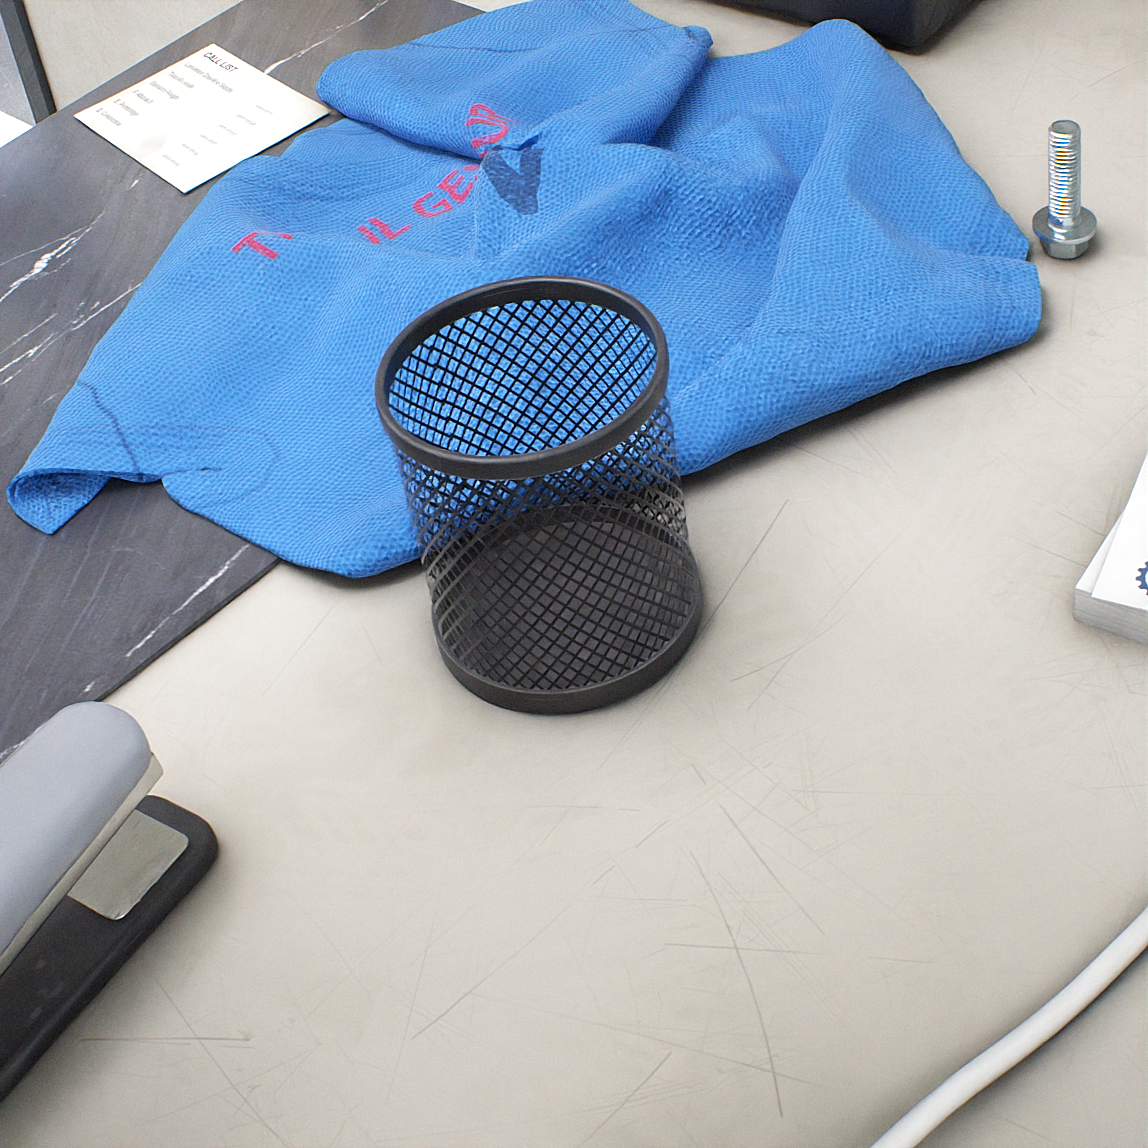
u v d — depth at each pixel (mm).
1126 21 859
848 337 688
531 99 840
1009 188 780
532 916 568
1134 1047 511
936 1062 517
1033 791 574
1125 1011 519
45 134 909
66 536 706
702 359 710
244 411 736
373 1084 536
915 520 658
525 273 716
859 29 834
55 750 555
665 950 554
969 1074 501
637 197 739
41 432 750
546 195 768
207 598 674
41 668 661
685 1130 513
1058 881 551
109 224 845
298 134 874
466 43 903
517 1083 530
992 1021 523
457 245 788
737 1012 537
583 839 585
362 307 742
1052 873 553
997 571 637
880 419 695
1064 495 656
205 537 695
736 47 881
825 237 717
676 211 749
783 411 677
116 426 723
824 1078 518
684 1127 514
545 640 639
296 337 758
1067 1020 514
